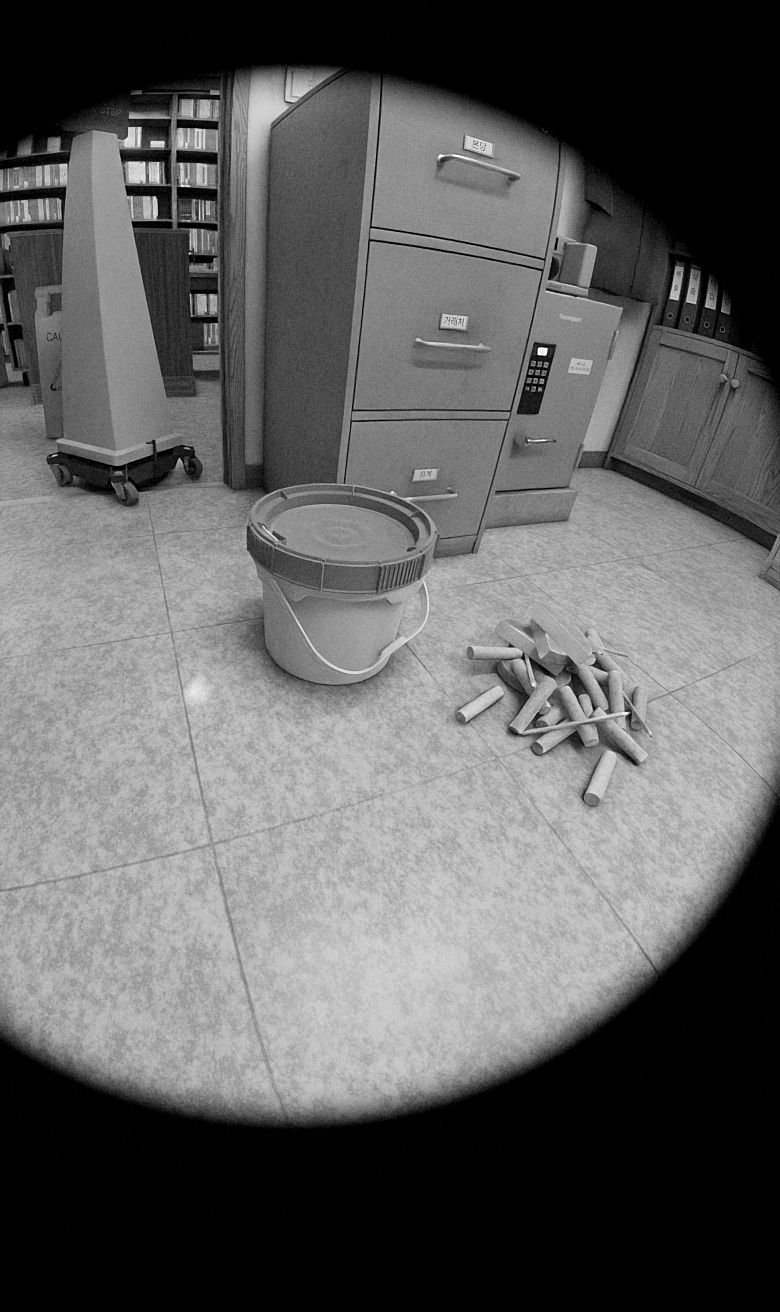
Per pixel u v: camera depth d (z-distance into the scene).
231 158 1.055
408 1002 0.431
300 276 1.022
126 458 1.409
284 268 1.109
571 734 0.744
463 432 1.042
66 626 0.921
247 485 1.593
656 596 1.132
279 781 0.654
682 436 1.704
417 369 0.924
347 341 0.861
